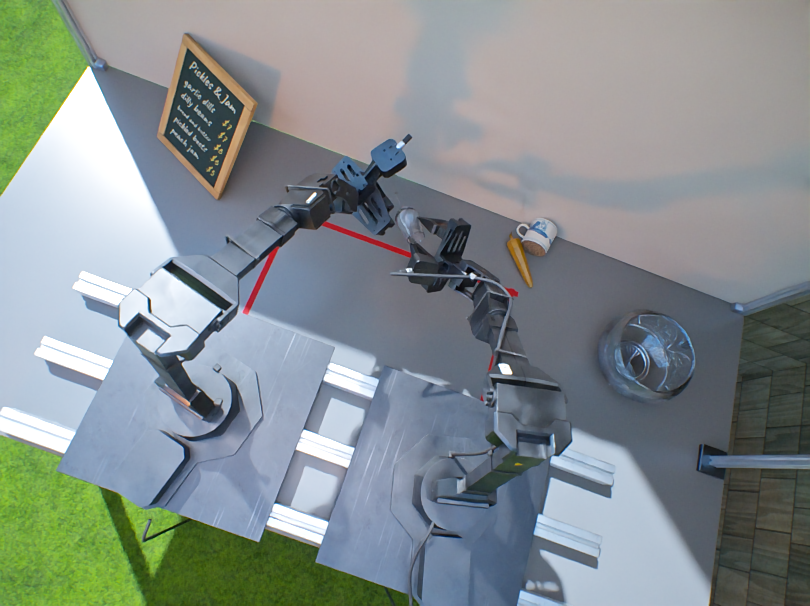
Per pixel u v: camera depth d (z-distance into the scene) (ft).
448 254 3.158
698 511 3.650
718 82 2.433
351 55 3.049
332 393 3.519
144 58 3.741
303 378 3.369
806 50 2.165
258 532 3.077
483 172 3.665
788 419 5.510
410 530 3.174
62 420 3.233
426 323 3.756
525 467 2.181
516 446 1.990
